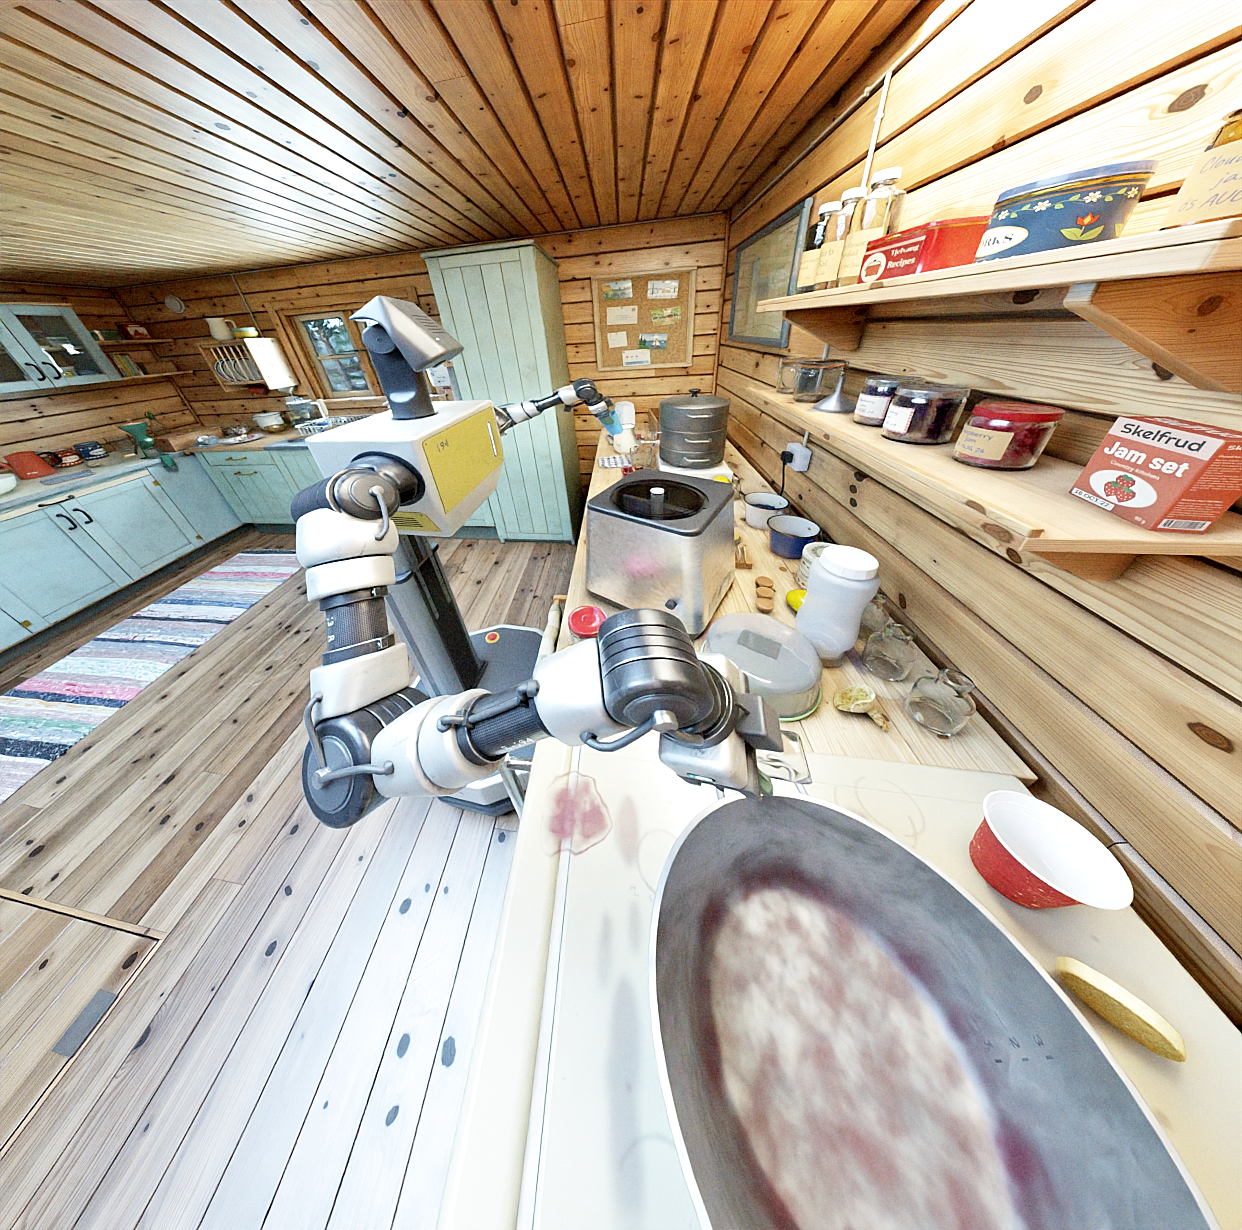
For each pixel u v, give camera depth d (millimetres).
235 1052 671
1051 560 394
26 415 2008
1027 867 308
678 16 603
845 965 318
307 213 1344
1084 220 329
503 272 1468
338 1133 595
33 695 1438
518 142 961
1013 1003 261
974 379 549
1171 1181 195
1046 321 454
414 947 772
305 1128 601
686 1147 209
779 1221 227
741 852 362
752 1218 215
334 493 435
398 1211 538
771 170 1242
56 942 816
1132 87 380
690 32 639
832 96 864
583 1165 251
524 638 1272
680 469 1382
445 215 1483
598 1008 308
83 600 1798
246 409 2697
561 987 320
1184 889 356
